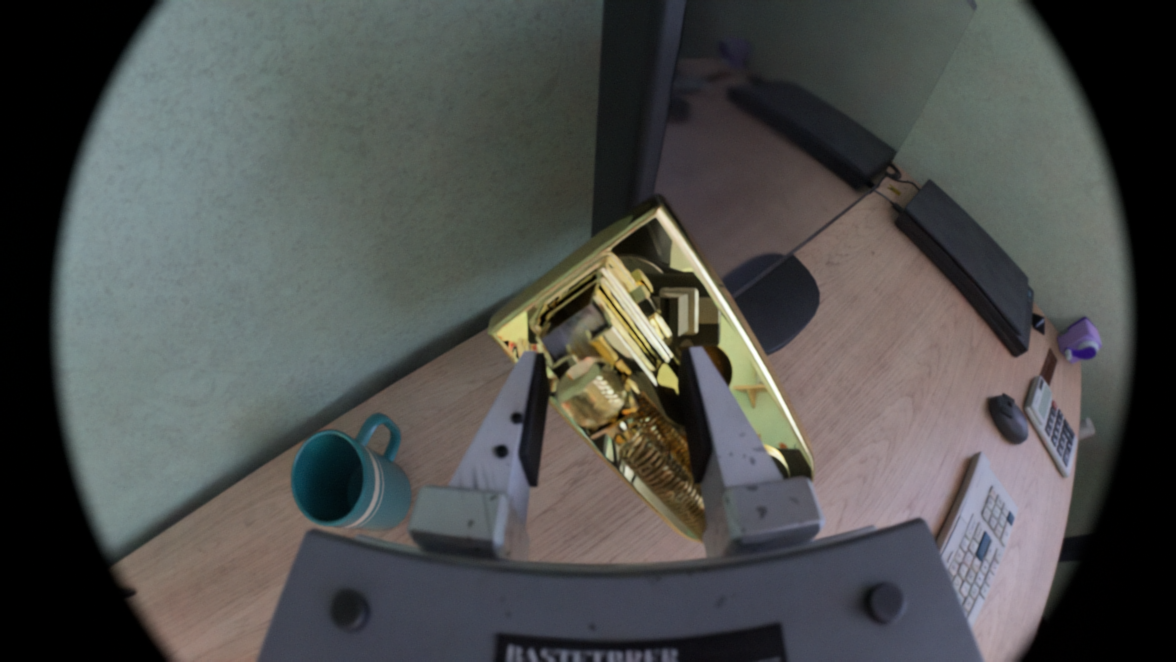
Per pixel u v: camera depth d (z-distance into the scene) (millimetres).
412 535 55
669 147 121
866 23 123
